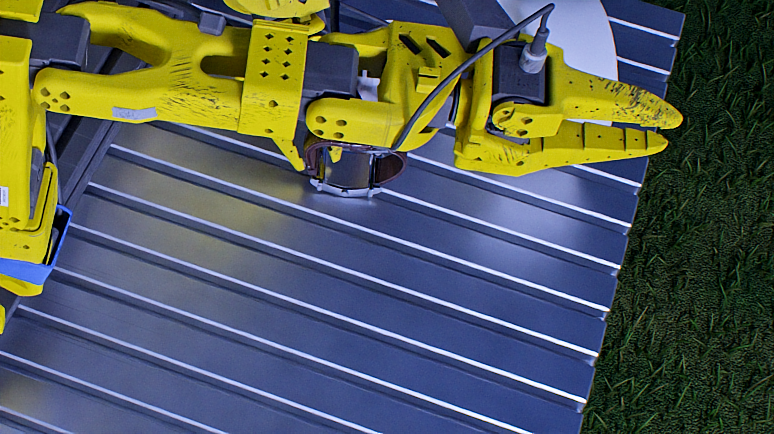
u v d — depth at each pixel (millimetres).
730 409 2029
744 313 2111
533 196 1117
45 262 968
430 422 1013
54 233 1034
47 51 803
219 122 800
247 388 1025
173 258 1080
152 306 1064
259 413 1014
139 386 1024
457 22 798
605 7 1218
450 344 1046
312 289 1068
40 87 796
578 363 1039
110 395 1023
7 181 861
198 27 807
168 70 798
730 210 2206
